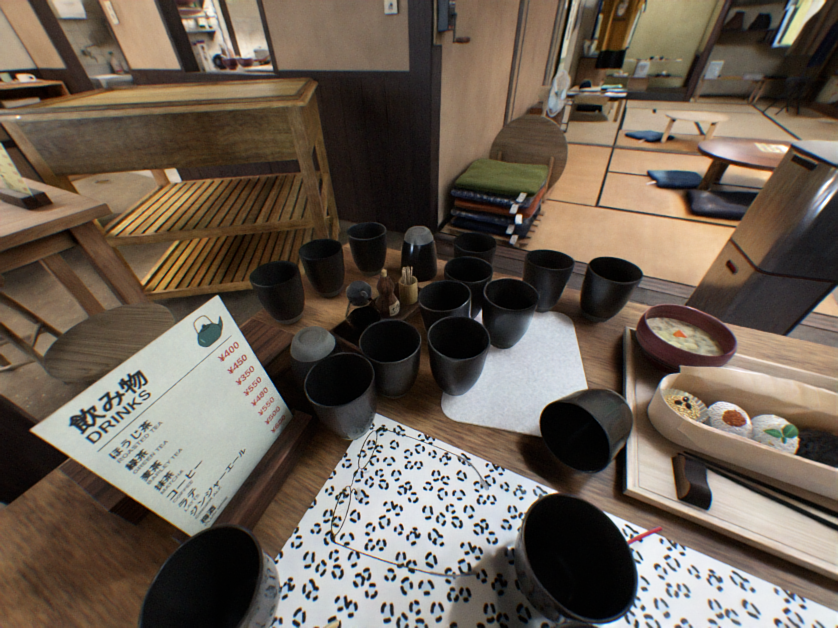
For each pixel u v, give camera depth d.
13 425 0.646
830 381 0.455
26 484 0.691
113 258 0.999
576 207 2.558
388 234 2.291
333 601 0.303
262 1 1.810
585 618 0.217
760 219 1.195
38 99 3.120
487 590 0.306
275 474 0.367
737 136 4.074
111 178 3.454
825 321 1.497
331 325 0.599
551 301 0.575
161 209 1.662
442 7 1.459
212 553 0.279
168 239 1.466
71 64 3.043
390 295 0.577
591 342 0.549
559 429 0.409
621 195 2.719
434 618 0.293
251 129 1.251
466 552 0.329
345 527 0.349
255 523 0.352
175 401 0.281
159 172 1.900
